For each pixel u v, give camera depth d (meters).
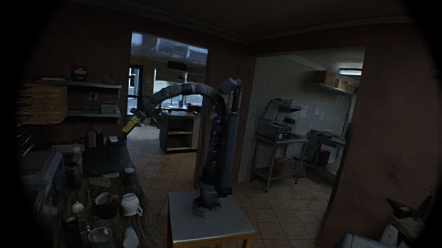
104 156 1.538
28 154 0.750
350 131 1.671
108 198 0.925
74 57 1.667
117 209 0.955
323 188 3.541
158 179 3.075
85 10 1.604
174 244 0.783
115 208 0.905
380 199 1.448
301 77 3.625
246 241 0.923
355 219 1.611
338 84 3.928
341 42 1.709
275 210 2.655
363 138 1.578
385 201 1.414
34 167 0.660
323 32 1.856
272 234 2.156
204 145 2.768
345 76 4.560
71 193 0.997
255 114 3.181
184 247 0.805
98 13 1.679
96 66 1.802
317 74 3.677
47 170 0.669
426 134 1.183
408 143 1.291
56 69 1.600
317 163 4.117
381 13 1.320
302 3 1.485
